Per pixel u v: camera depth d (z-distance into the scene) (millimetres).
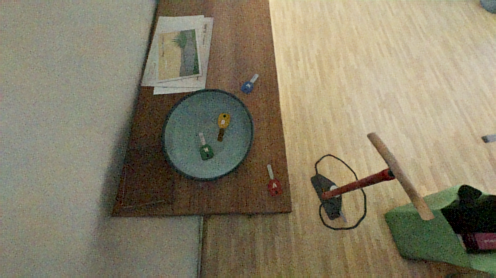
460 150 1258
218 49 467
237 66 447
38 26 231
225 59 455
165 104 408
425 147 1266
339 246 1049
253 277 996
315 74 1493
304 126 1324
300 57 1558
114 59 361
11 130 202
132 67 420
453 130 1311
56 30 252
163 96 416
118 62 373
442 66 1517
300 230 1079
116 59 367
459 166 1219
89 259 298
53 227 243
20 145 209
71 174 268
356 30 1672
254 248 1045
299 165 1220
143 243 455
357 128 1318
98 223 315
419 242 906
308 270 1008
